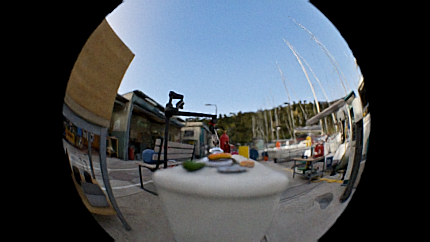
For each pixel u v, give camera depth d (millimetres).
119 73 409
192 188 345
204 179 373
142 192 1070
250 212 306
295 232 204
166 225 521
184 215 337
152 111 4694
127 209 475
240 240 264
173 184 357
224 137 1383
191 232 309
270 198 307
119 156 2936
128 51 415
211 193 333
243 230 284
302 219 336
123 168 1902
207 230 306
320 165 1797
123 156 2895
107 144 3247
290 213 564
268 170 453
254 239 251
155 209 751
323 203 308
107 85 330
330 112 2601
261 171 453
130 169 2058
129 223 266
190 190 344
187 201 350
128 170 1909
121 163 2323
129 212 446
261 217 290
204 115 1322
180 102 1375
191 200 349
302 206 571
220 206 330
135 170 2134
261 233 259
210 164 654
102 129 332
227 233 290
